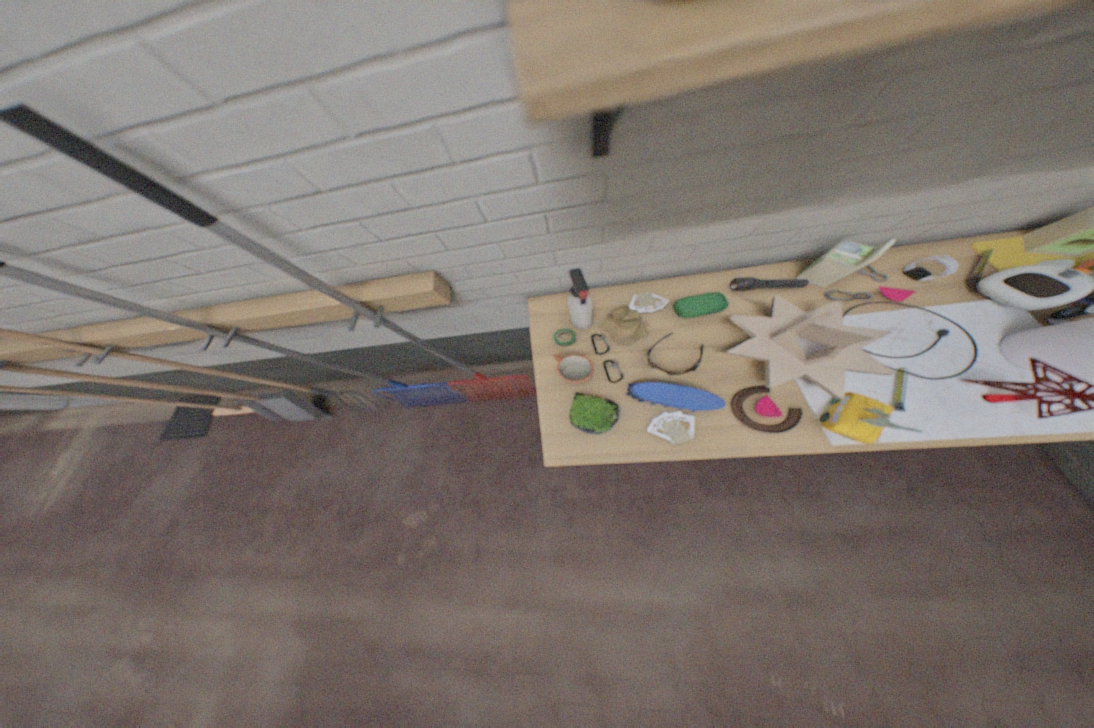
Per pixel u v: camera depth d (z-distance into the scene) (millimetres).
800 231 585
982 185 489
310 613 1299
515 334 1146
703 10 162
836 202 505
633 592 1131
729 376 601
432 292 608
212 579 1440
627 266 674
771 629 1021
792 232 586
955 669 912
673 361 636
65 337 764
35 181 357
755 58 152
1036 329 507
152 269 552
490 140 348
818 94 323
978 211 562
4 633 1510
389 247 538
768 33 143
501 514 1335
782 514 1154
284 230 474
